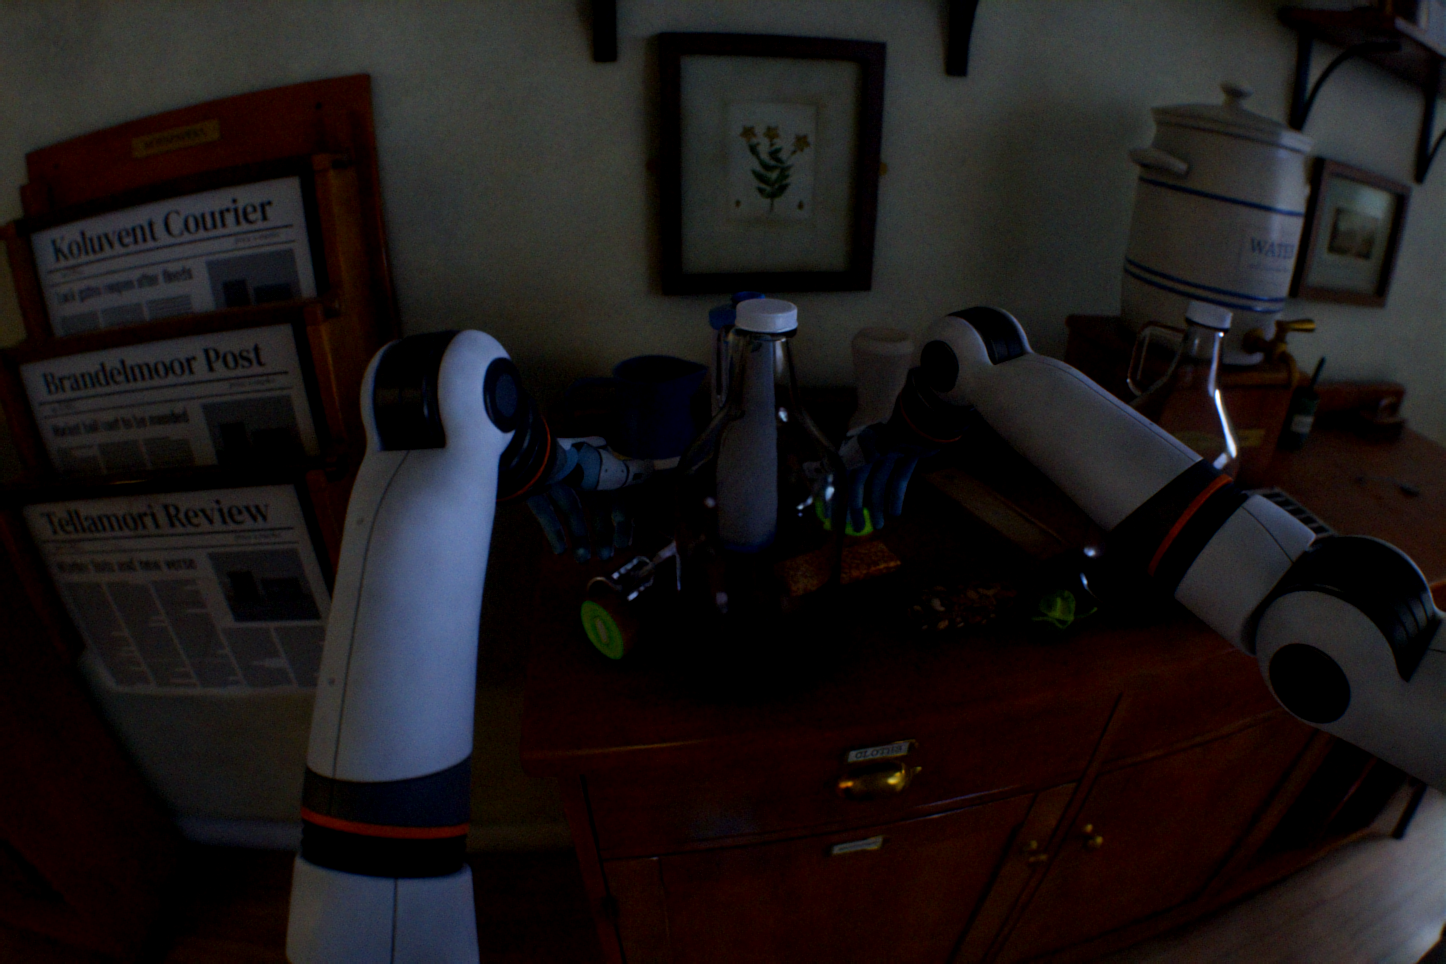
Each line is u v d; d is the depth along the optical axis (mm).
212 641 709
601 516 543
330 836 241
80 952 898
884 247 870
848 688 563
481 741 1164
